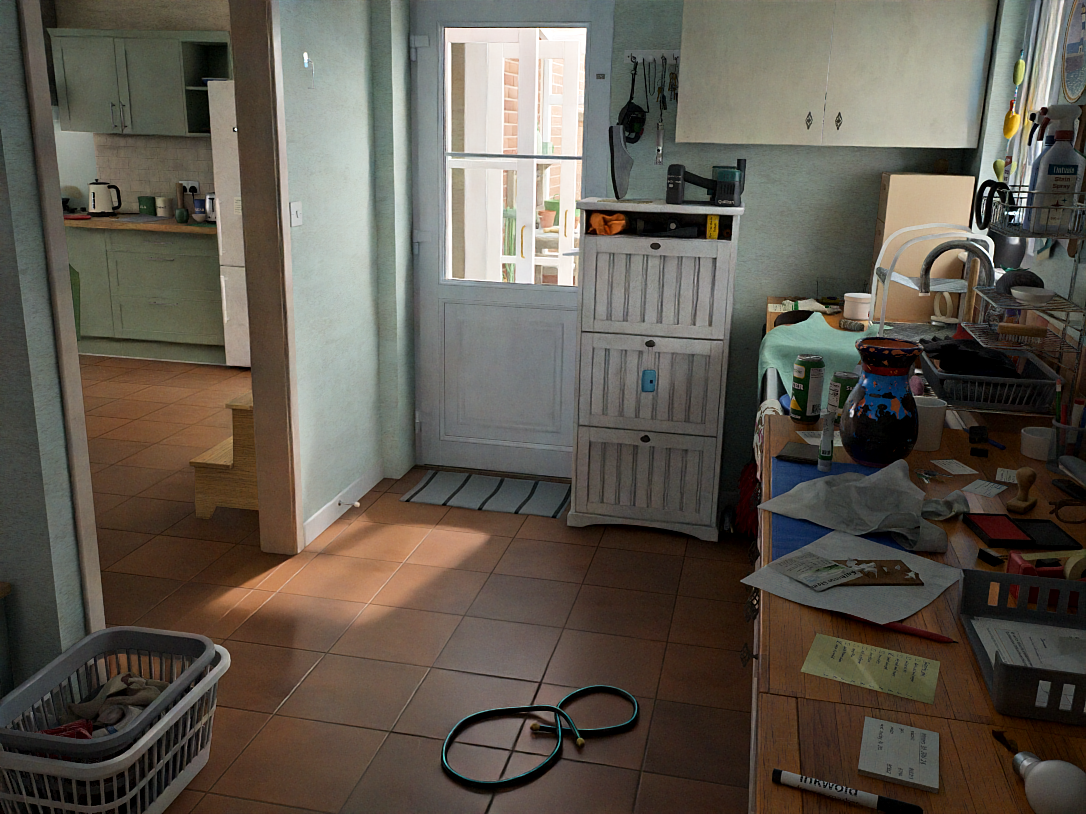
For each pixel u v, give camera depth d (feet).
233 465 12.832
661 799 7.828
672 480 12.731
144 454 15.584
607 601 11.069
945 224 10.289
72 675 7.971
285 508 11.930
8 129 7.082
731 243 11.815
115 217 21.433
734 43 11.349
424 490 14.266
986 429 6.918
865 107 11.220
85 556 8.184
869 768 3.288
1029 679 3.579
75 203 23.032
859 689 3.788
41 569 7.912
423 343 14.839
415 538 12.638
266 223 11.058
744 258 12.865
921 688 3.805
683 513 12.798
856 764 3.339
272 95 10.700
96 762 7.295
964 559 4.979
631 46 12.516
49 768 6.701
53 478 7.806
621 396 12.599
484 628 10.411
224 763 8.151
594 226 12.128
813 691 3.765
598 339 12.463
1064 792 2.977
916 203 11.145
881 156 12.206
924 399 6.813
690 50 11.469
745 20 11.264
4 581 8.021
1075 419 6.300
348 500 13.504
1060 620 4.318
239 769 8.080
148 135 22.209
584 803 7.759
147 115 20.980
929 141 11.166
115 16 21.708
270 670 9.532
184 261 20.709
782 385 9.934
